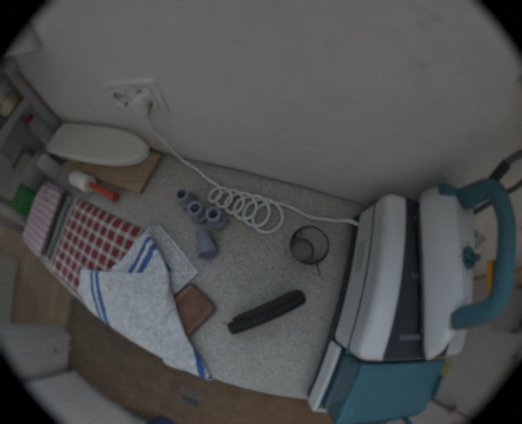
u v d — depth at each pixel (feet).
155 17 0.462
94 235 1.242
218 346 1.018
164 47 0.610
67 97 0.985
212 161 1.489
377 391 0.553
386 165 0.939
